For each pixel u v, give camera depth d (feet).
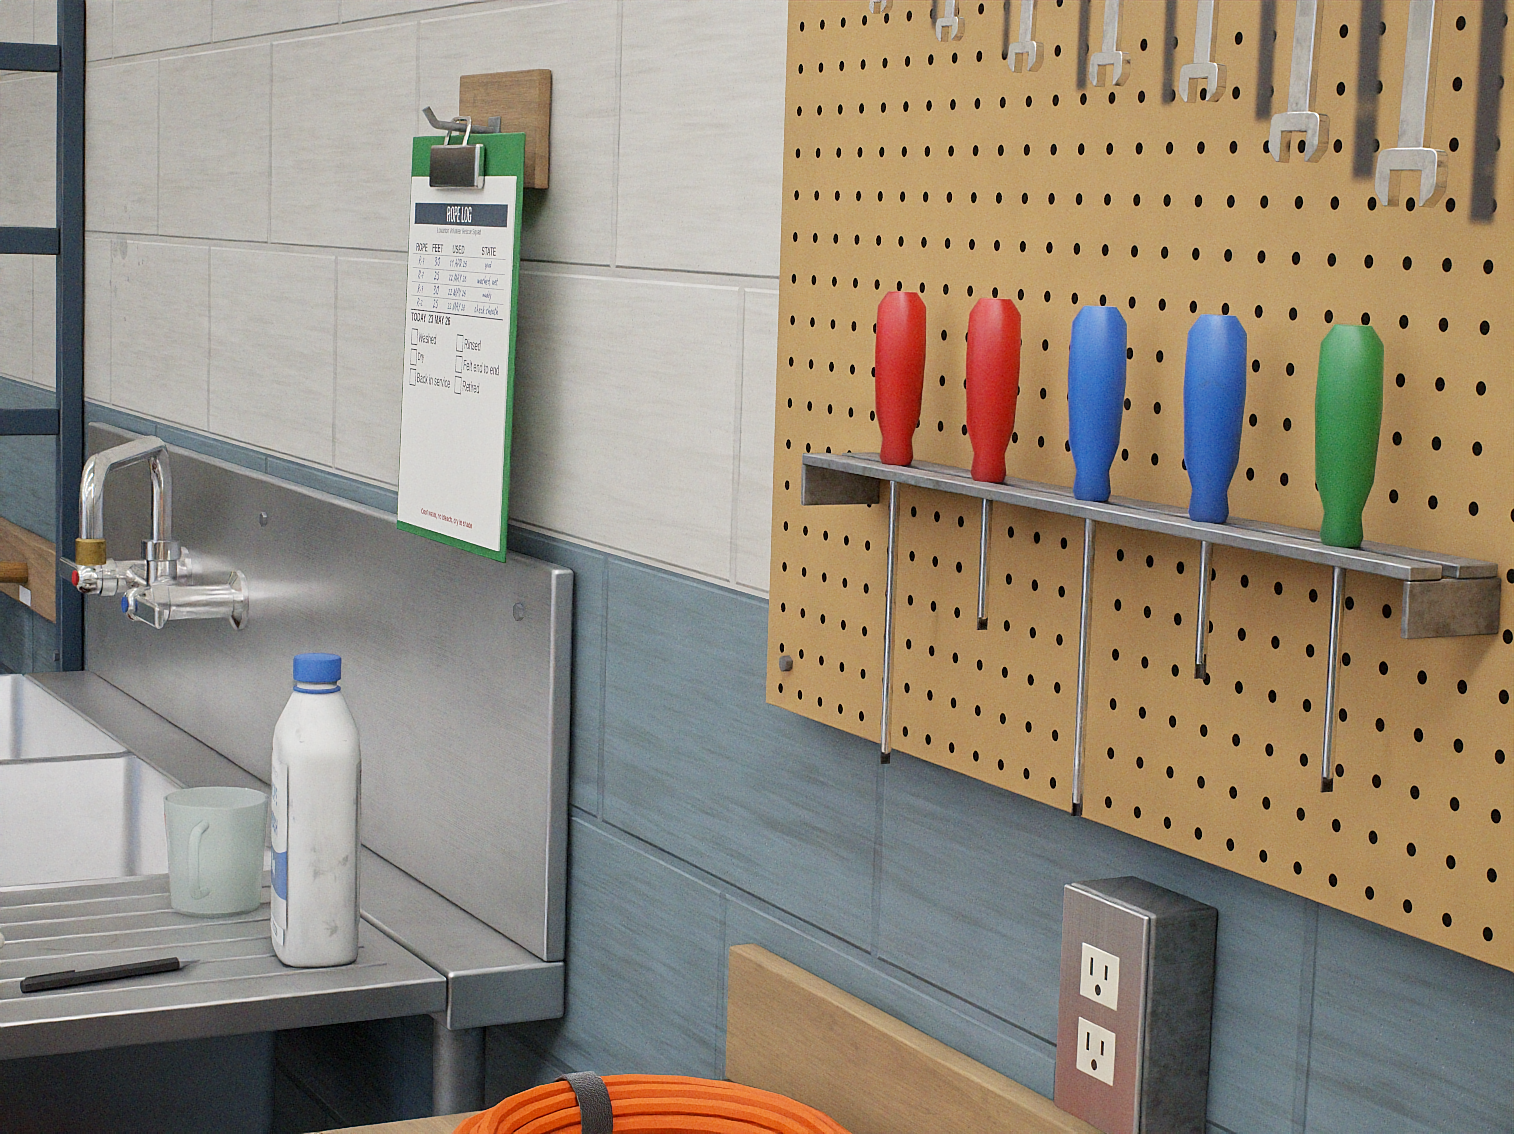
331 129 8.256
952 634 5.014
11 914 7.126
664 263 6.242
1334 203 4.028
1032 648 4.780
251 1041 7.770
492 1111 5.192
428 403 7.166
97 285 10.799
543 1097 5.335
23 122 11.864
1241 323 4.233
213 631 9.257
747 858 5.961
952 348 4.985
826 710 5.444
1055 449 4.699
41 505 11.755
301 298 8.552
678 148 6.161
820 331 5.421
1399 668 3.932
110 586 9.373
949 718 5.032
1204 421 4.108
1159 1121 4.466
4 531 11.999
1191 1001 4.466
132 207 10.302
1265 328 4.181
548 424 6.857
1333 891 4.076
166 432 9.969
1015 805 5.006
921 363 4.937
